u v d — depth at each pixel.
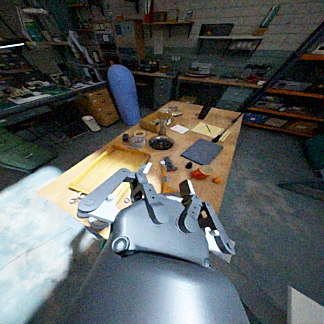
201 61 1.784
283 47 1.346
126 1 1.545
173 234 0.063
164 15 1.454
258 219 1.051
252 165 1.499
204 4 1.310
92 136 1.923
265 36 1.330
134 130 0.797
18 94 1.022
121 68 1.324
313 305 0.279
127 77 1.390
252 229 0.996
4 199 1.169
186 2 1.349
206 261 0.060
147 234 0.056
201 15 1.388
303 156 1.619
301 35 1.228
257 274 0.806
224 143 0.703
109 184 0.072
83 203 0.053
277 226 1.013
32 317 0.678
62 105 1.696
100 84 1.463
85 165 0.576
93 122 1.816
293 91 1.410
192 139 0.729
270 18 1.148
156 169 0.561
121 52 1.976
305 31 1.198
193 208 0.089
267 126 1.938
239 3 1.213
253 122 2.020
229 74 1.782
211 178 0.526
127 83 1.438
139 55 1.934
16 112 0.996
